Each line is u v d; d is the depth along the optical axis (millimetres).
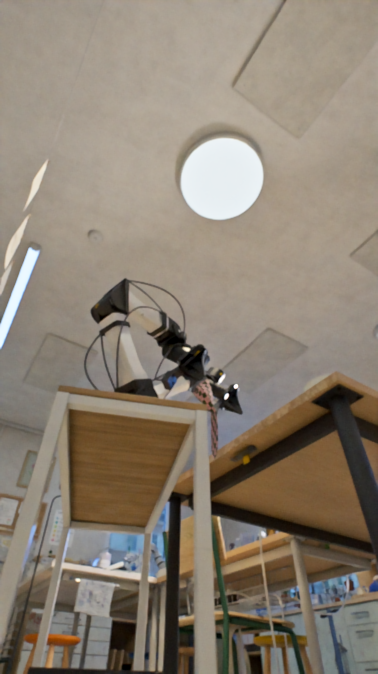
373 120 2450
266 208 2906
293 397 4721
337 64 2211
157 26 2129
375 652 3106
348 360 4185
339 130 2497
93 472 998
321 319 3742
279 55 2186
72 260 3294
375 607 3236
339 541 1492
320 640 3537
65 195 2864
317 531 1461
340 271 3319
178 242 3141
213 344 4041
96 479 1031
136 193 2841
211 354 4160
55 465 5288
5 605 493
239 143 2515
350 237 3073
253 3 2050
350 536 1531
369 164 2652
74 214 2976
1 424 5227
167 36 2160
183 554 1670
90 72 2293
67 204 2917
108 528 1283
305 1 2014
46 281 3468
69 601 2763
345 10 2037
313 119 2423
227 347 4071
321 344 4006
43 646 1043
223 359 4218
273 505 1303
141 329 3898
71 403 721
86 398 734
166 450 900
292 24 2084
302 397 856
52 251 3231
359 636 3258
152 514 1182
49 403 4935
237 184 2716
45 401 4903
